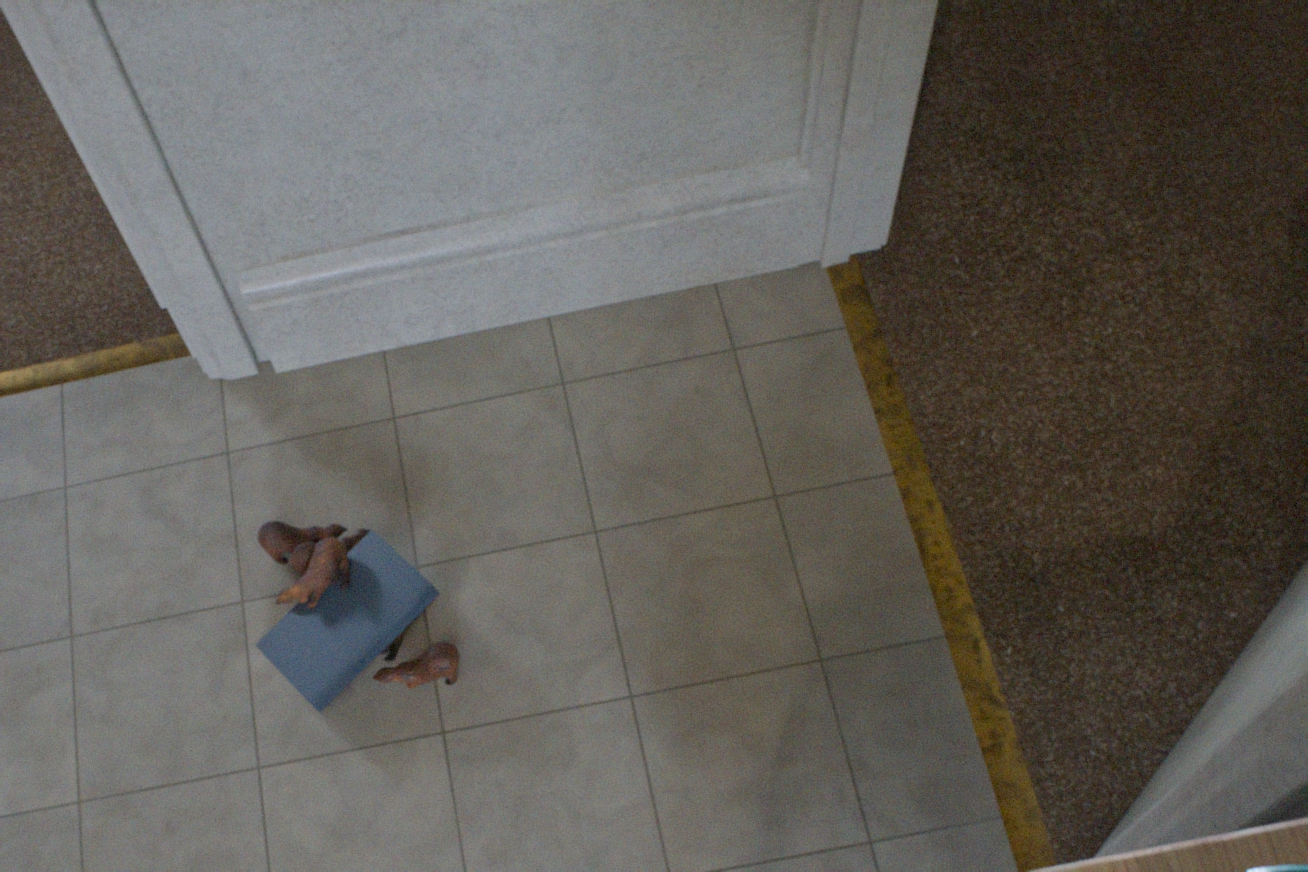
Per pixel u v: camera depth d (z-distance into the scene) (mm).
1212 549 1379
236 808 1414
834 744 1357
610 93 1313
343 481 1540
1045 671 1356
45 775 1456
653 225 1469
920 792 1328
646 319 1567
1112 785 1306
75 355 1656
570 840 1356
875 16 1231
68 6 1112
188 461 1577
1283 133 1553
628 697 1403
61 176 1768
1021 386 1475
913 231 1566
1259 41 1607
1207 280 1494
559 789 1377
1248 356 1454
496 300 1545
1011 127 1604
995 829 1305
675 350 1547
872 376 1499
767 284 1564
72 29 1134
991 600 1391
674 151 1399
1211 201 1531
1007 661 1365
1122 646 1355
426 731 1418
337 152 1332
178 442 1589
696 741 1376
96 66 1173
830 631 1400
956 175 1588
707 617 1424
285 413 1584
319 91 1258
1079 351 1482
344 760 1418
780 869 1319
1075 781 1312
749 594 1427
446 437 1544
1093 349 1481
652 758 1376
